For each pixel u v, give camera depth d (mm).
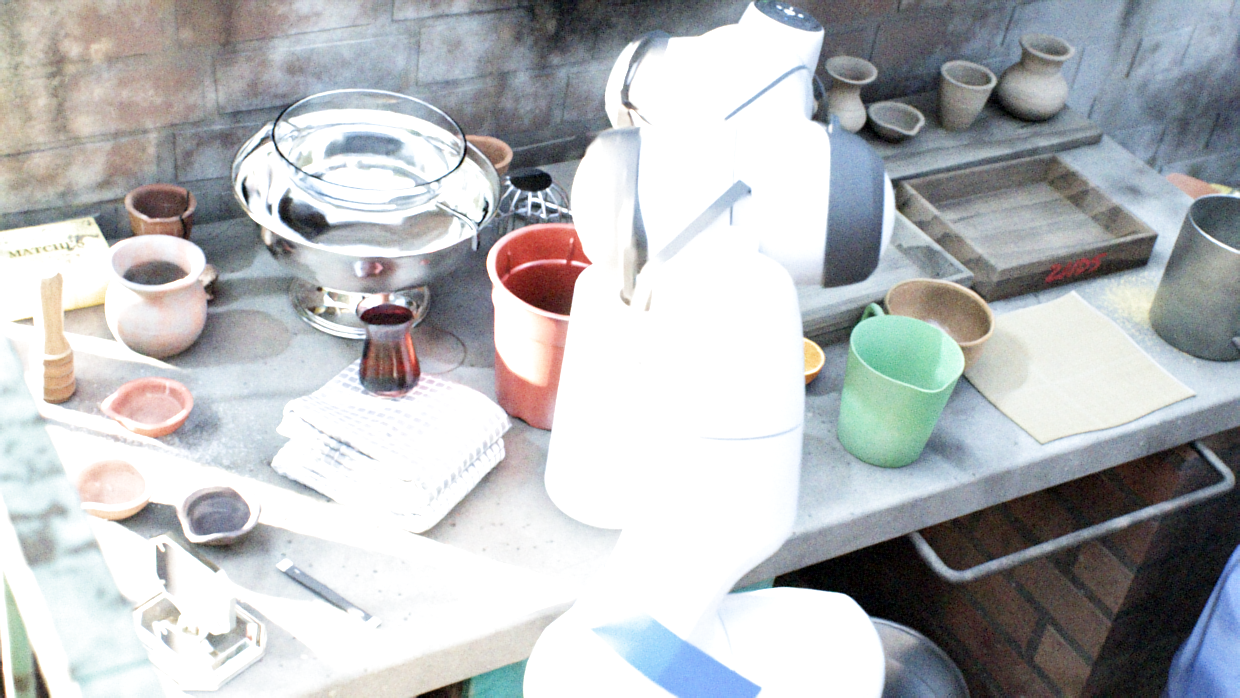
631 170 1118
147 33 1755
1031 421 1819
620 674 1096
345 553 1522
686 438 1070
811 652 1138
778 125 1153
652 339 1085
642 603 1099
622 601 1105
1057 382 1883
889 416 1676
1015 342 1937
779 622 1145
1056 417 1832
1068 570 2244
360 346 1764
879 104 2250
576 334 1500
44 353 1592
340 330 1770
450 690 1558
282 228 1792
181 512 1494
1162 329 1982
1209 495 1882
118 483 1538
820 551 1670
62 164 1795
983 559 2390
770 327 1058
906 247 2031
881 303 1887
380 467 1529
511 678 1553
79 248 1744
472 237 1718
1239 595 1943
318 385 1704
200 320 1688
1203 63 2730
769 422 1069
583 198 1133
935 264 1994
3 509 682
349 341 1768
